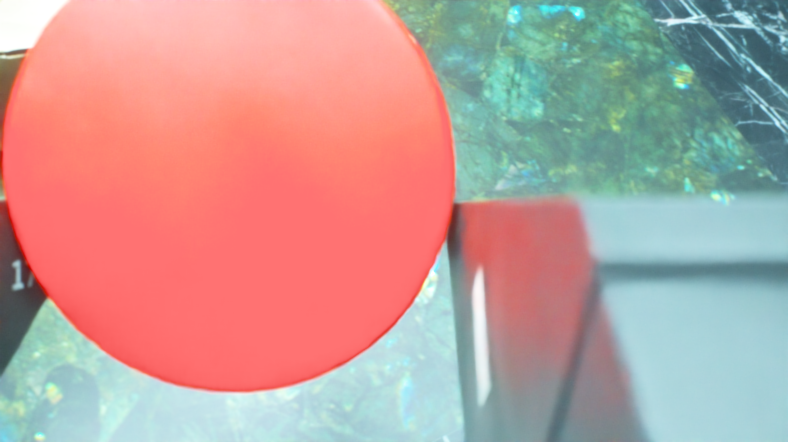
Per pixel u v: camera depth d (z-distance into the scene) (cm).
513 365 5.8
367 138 10.4
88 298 11.0
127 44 10.5
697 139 49.4
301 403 39.6
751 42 54.0
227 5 10.3
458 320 10.9
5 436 38.1
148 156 10.7
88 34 10.5
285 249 10.7
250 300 10.8
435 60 51.7
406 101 10.3
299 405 39.6
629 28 54.0
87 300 11.0
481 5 54.5
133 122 10.6
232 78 10.4
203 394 39.6
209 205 10.7
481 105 50.0
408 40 10.2
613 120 49.8
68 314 11.0
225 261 10.8
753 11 55.6
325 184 10.6
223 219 10.7
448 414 39.7
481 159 47.8
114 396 39.4
